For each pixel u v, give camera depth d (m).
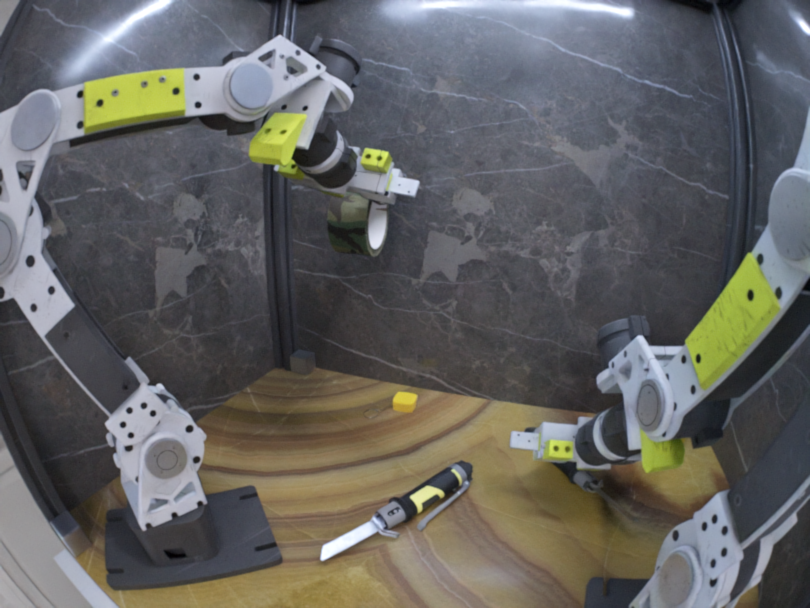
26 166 0.185
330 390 0.696
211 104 0.254
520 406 0.648
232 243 0.614
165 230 0.473
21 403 0.264
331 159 0.387
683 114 0.434
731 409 0.211
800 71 0.166
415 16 0.528
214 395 0.604
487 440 0.556
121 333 0.418
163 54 0.388
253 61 0.263
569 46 0.467
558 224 0.556
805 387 0.245
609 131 0.488
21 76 0.185
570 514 0.395
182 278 0.517
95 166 0.343
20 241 0.159
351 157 0.402
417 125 0.585
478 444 0.547
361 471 0.486
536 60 0.493
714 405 0.215
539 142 0.531
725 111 0.400
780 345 0.149
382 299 0.690
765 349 0.153
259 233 0.679
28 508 0.536
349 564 0.337
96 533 0.295
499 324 0.631
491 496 0.439
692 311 0.510
